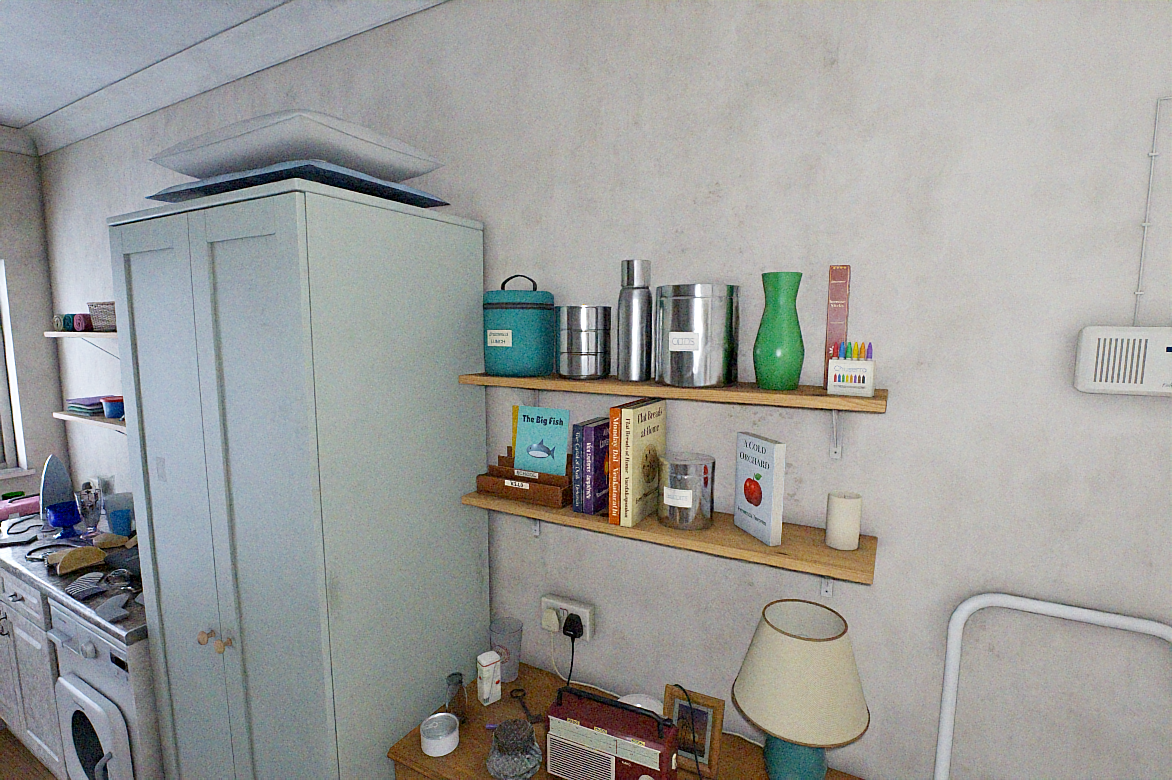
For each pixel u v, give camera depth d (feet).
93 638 5.492
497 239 4.959
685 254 4.163
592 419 4.387
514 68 4.696
